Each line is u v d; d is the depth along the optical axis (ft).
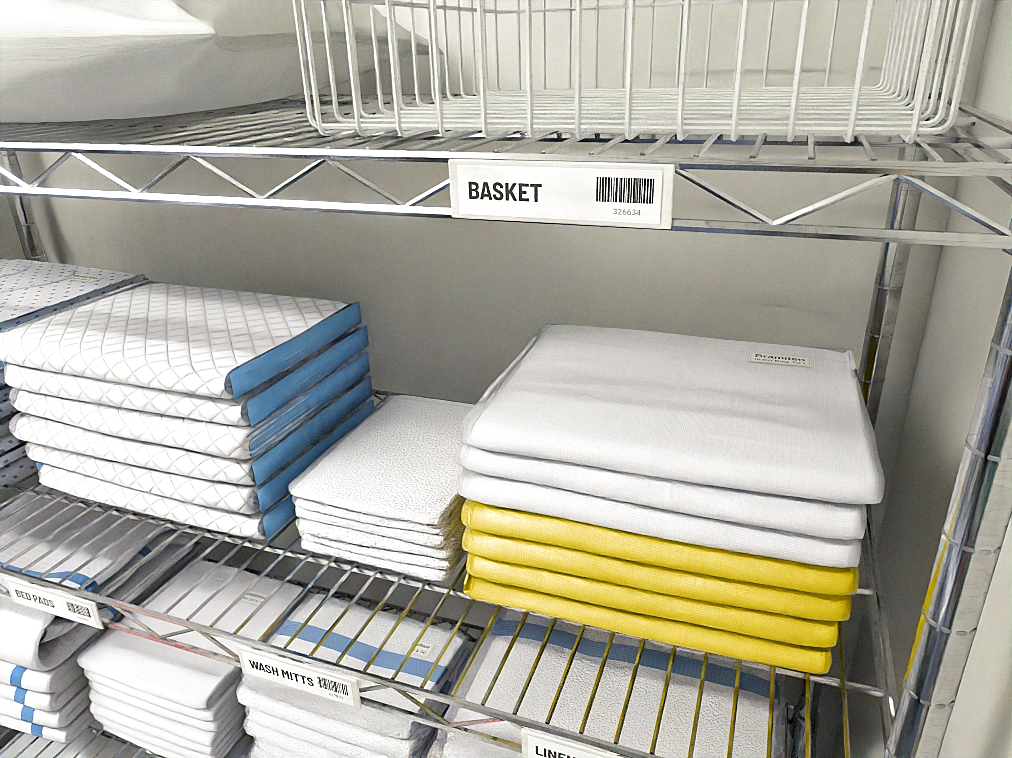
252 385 2.141
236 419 2.118
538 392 1.935
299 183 3.168
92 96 1.613
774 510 1.579
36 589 2.154
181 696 2.810
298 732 2.766
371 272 3.218
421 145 1.265
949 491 1.951
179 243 3.536
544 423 1.757
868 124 1.204
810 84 2.355
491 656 2.603
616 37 2.501
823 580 1.625
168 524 2.421
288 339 2.319
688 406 1.817
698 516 1.679
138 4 1.468
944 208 2.360
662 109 1.571
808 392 1.861
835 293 2.578
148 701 2.891
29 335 2.356
